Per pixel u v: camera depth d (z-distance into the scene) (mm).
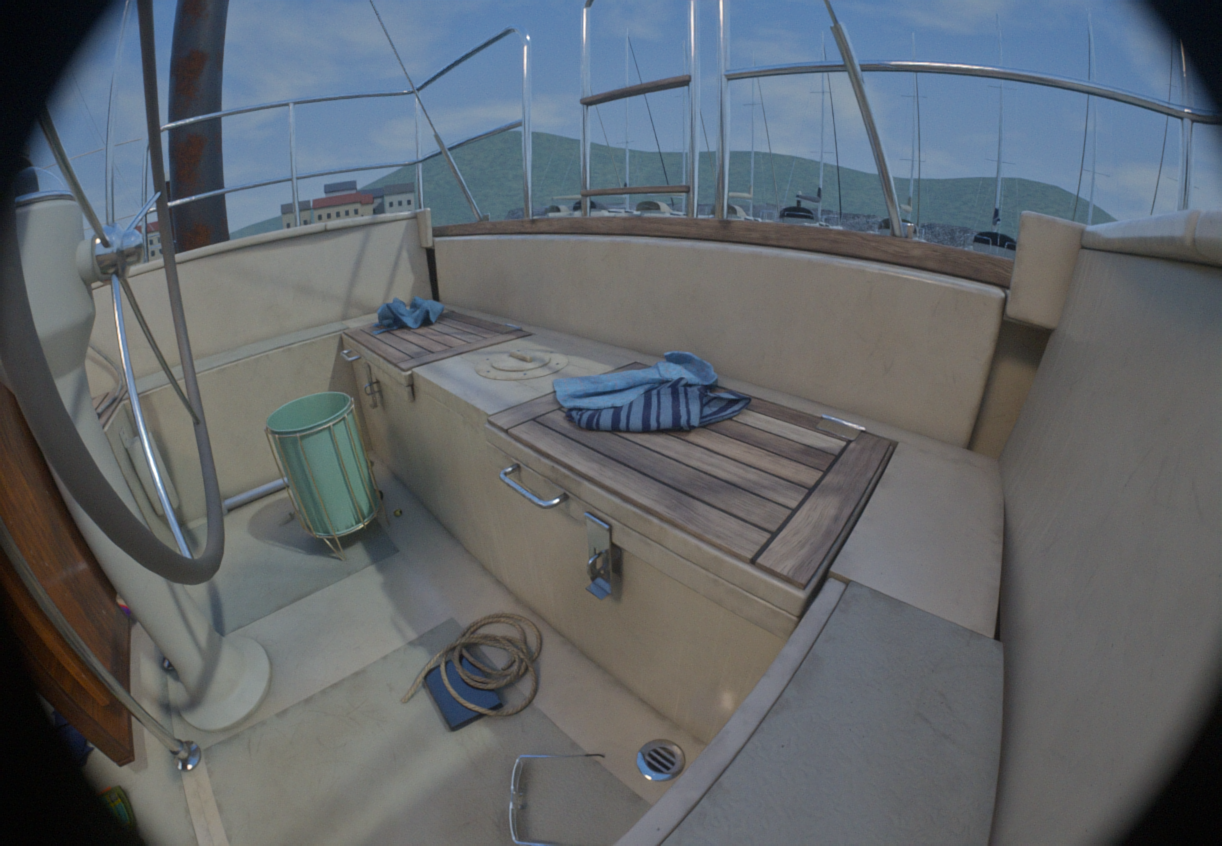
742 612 392
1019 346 510
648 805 463
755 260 687
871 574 345
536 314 1128
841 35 405
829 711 233
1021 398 526
